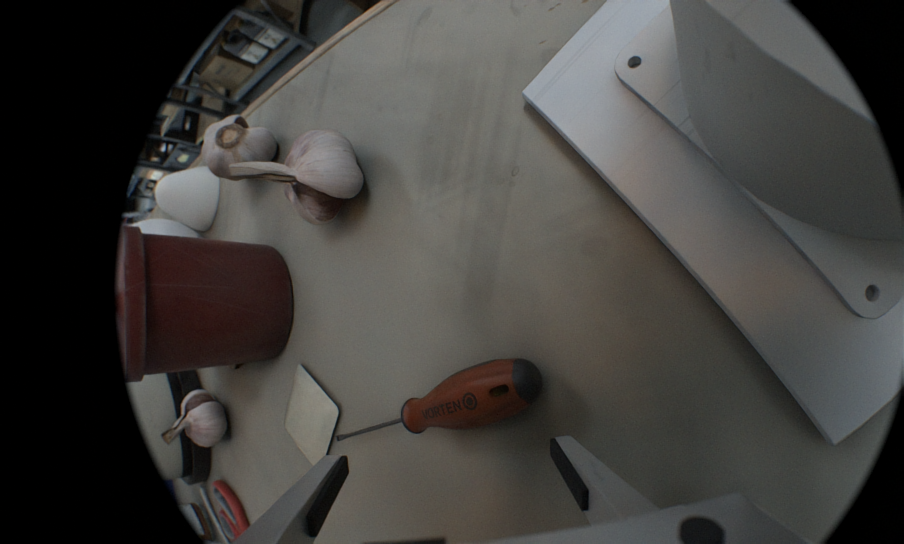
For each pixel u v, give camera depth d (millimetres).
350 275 220
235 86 2046
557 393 153
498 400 139
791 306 105
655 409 134
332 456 106
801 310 104
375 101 211
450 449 181
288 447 260
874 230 80
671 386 131
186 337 190
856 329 95
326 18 1772
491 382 141
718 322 123
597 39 135
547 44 156
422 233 191
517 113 163
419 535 193
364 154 215
